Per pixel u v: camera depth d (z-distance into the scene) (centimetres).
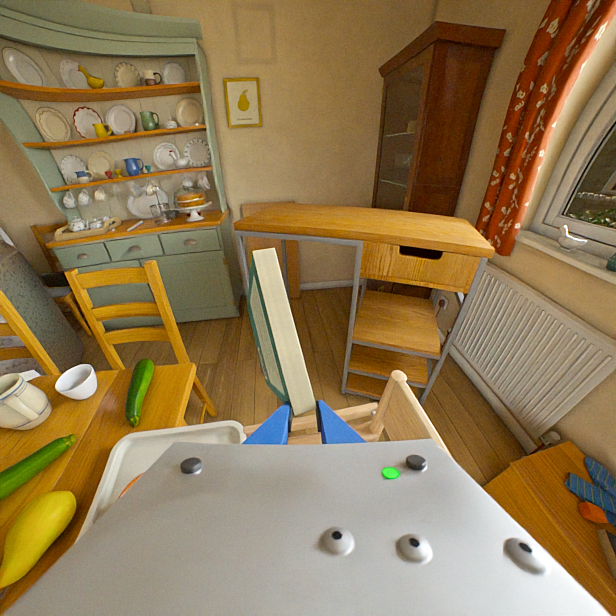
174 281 177.4
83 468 40.4
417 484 5.8
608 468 76.9
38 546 28.8
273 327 16.3
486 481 101.3
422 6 130.2
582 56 67.1
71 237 144.0
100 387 57.1
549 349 93.0
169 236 156.6
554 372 90.8
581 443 85.5
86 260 153.4
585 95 81.2
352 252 236.7
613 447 75.2
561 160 94.1
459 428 124.9
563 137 89.6
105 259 156.2
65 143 127.6
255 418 132.3
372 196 206.5
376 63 146.2
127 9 113.9
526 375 104.9
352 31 133.4
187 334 192.7
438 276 87.2
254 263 16.7
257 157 174.5
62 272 165.5
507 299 113.0
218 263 174.6
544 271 98.1
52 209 163.5
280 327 16.4
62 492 33.0
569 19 66.4
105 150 147.6
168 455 6.8
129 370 62.4
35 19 101.4
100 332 88.9
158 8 115.0
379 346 115.8
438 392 145.4
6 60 116.4
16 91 115.7
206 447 7.4
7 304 73.0
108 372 61.5
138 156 155.0
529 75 76.8
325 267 242.0
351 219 102.6
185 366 64.2
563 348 86.4
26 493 36.2
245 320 208.4
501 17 96.3
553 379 91.7
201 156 162.8
